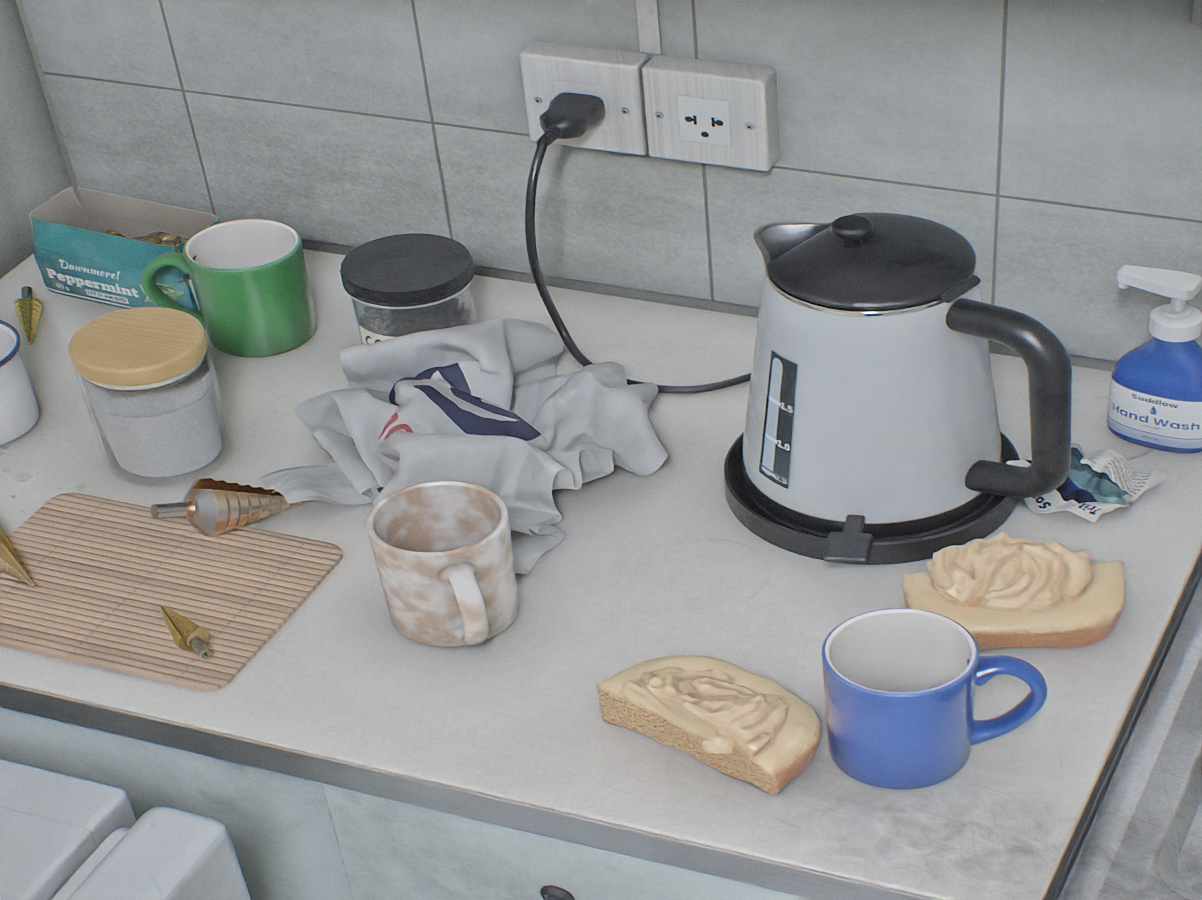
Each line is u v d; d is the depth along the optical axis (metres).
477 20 1.642
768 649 1.423
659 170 1.679
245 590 1.496
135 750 1.502
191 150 1.838
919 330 1.383
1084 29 1.471
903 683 1.351
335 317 1.769
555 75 1.624
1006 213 1.594
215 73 1.770
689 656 1.380
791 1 1.536
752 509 1.506
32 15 1.797
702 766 1.342
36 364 1.740
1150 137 1.509
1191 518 1.503
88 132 1.866
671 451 1.599
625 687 1.348
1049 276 1.618
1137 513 1.510
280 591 1.493
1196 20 1.432
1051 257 1.606
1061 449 1.406
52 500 1.590
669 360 1.692
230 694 1.419
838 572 1.480
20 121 1.846
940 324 1.388
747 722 1.301
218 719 1.401
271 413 1.667
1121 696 1.369
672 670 1.358
